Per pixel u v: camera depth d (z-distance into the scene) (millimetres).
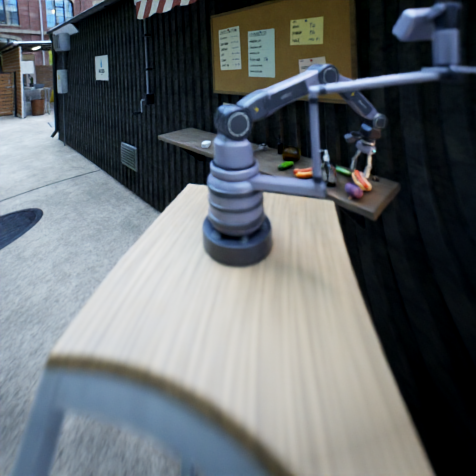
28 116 9065
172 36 2456
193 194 1054
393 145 1181
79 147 4727
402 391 1290
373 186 1117
